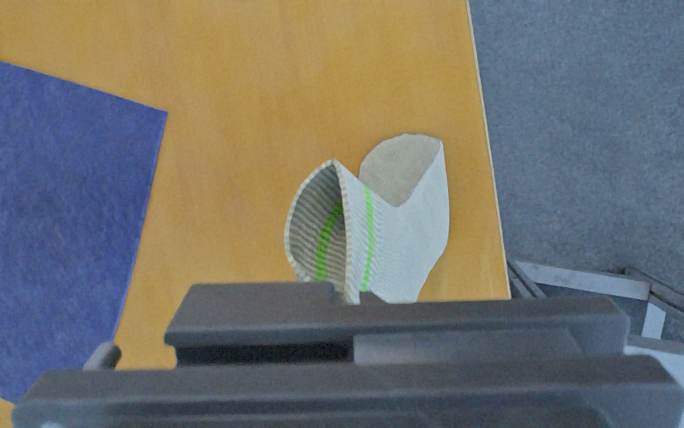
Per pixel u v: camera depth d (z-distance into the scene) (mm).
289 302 93
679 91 981
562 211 1038
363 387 71
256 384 73
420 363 76
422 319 87
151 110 370
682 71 976
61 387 73
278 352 92
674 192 1001
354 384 72
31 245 397
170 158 374
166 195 378
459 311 89
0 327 409
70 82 377
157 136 371
